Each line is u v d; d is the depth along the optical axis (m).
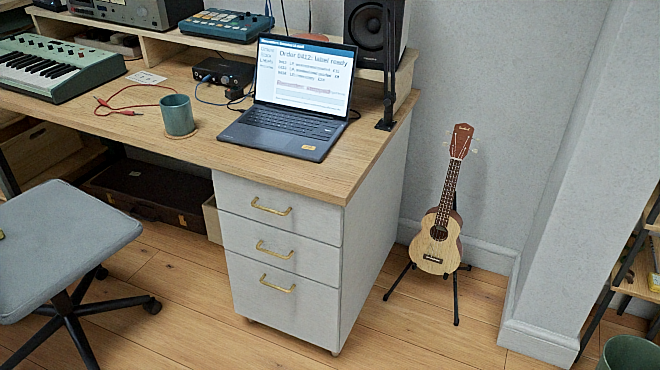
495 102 1.552
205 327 1.685
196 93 1.538
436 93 1.620
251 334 1.664
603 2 1.279
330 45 1.317
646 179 1.145
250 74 1.592
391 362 1.583
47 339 1.637
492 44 1.457
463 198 1.807
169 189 2.156
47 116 1.424
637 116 1.078
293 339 1.650
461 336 1.669
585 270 1.354
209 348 1.617
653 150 1.103
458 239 1.687
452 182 1.575
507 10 1.388
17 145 2.081
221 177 1.270
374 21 1.277
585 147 1.164
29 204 1.490
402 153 1.646
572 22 1.335
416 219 1.958
